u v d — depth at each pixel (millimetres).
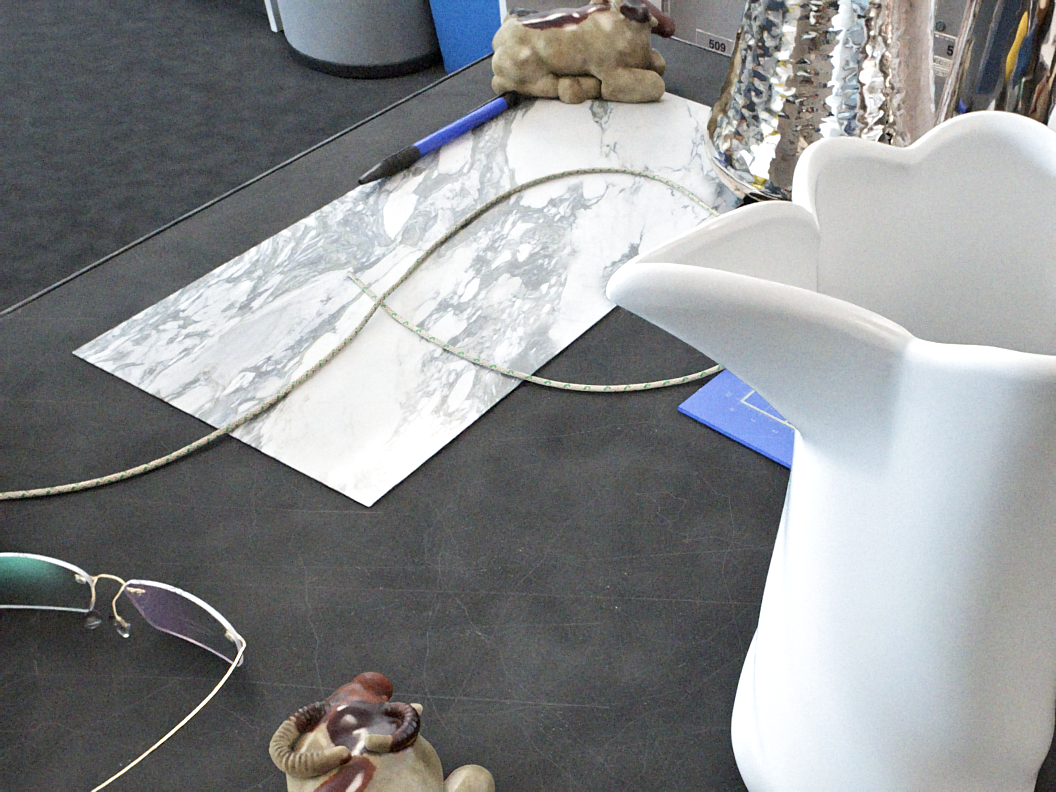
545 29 722
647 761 419
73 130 2452
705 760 421
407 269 607
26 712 417
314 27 2604
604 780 413
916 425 251
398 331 576
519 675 441
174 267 603
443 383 552
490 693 435
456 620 457
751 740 390
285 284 597
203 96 2583
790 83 605
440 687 435
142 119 2500
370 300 592
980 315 332
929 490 264
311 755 346
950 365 231
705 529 499
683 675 446
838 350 239
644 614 465
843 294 311
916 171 295
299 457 512
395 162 669
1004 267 320
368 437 523
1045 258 313
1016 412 234
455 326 582
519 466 518
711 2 2534
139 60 2678
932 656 307
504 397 550
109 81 2603
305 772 347
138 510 486
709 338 239
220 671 434
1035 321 325
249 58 2717
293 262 610
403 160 673
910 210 304
